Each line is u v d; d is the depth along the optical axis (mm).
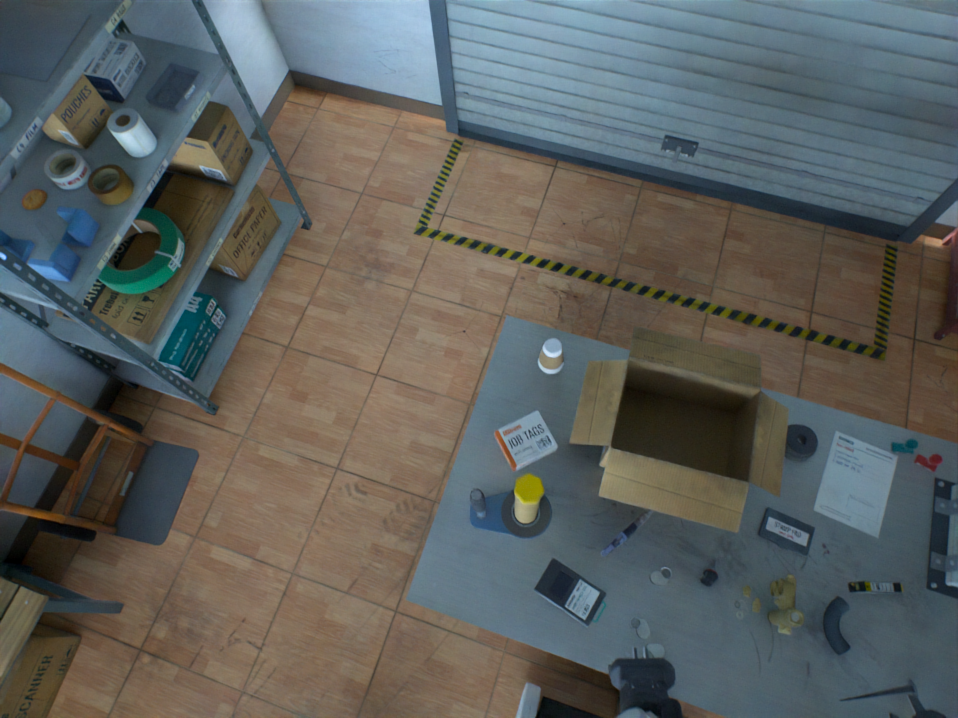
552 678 2138
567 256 2750
